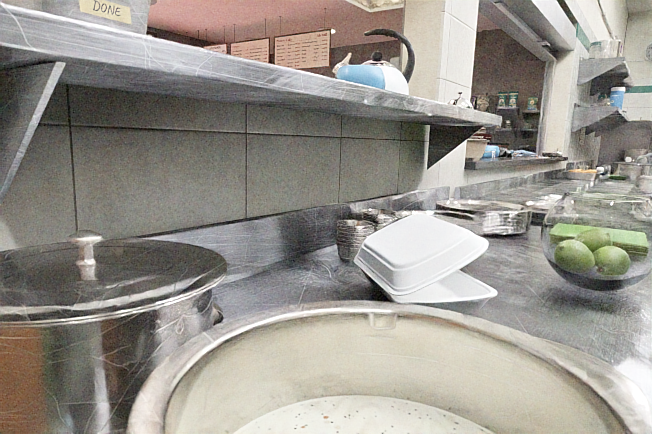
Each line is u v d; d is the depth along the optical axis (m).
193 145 0.715
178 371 0.221
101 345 0.295
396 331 0.312
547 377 0.250
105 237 0.618
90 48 0.373
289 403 0.308
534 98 7.191
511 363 0.271
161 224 0.687
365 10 6.654
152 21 7.761
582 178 3.153
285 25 7.734
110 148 0.608
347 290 0.748
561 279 0.851
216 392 0.258
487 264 0.941
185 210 0.719
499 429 0.282
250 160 0.820
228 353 0.264
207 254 0.431
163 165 0.676
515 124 7.463
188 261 0.395
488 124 1.269
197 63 0.458
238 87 0.541
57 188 0.560
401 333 0.312
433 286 0.769
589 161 4.733
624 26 6.210
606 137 5.105
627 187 2.565
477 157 1.885
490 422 0.287
